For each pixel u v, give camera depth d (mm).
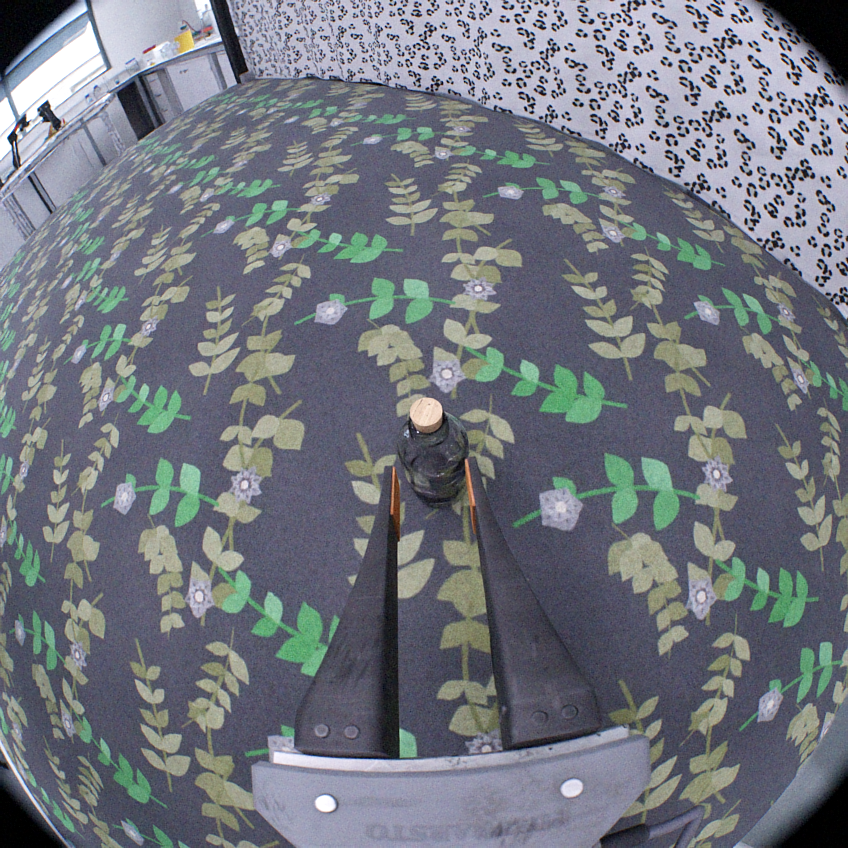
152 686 239
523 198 425
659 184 434
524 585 127
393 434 313
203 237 467
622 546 259
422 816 69
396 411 321
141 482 319
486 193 434
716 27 179
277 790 75
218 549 287
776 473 260
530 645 109
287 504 298
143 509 307
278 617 262
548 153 473
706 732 185
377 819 69
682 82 296
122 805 176
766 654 200
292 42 692
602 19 293
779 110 208
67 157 2011
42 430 367
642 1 218
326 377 342
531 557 264
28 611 267
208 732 223
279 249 426
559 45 373
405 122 551
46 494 326
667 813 158
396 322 359
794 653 192
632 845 56
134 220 546
